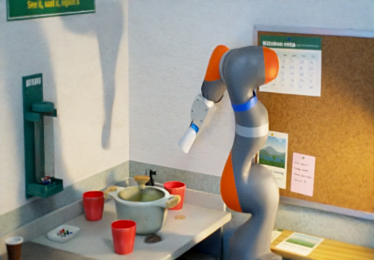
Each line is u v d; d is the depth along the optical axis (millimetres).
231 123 3372
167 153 3583
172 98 3526
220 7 3324
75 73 3264
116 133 3595
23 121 2978
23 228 3007
